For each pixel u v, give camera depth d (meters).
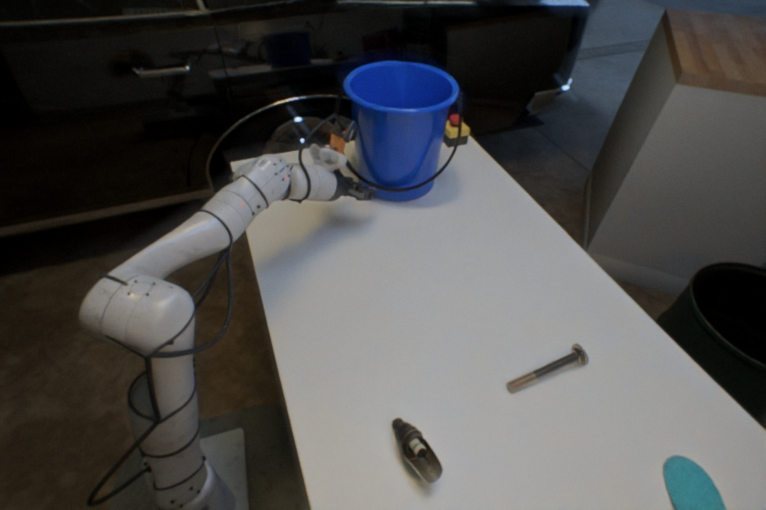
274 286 0.873
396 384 0.730
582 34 2.025
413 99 1.111
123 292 0.480
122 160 1.531
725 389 1.066
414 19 1.636
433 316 0.836
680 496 0.620
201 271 1.888
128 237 2.022
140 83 1.397
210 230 0.599
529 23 1.849
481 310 0.851
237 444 1.076
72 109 1.368
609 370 0.765
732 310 1.306
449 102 0.914
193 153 1.620
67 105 1.357
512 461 0.648
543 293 0.889
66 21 1.289
